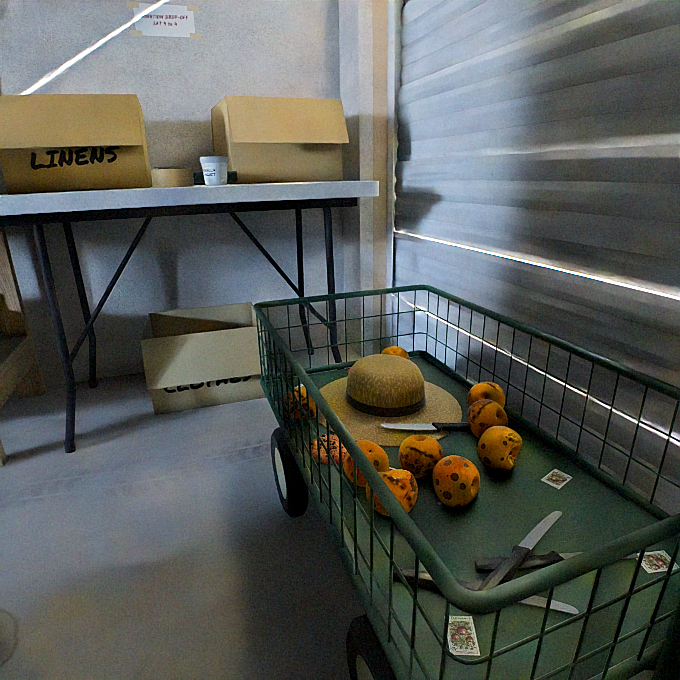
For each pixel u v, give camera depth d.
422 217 1.629
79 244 1.664
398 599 0.544
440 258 1.533
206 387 1.564
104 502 1.120
